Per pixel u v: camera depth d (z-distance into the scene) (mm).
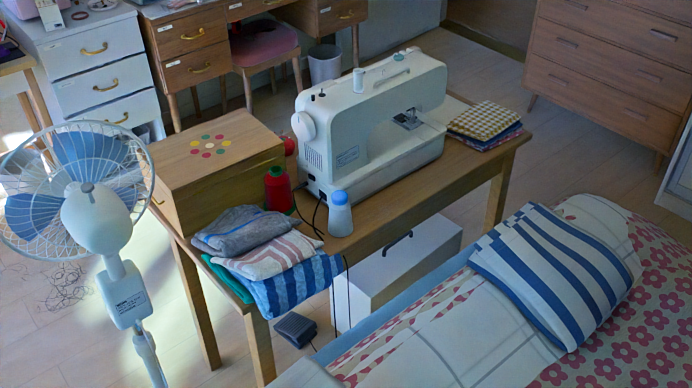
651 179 2725
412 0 3645
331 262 1346
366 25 3458
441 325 1312
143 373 1993
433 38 3843
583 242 1456
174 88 2535
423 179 1579
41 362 2031
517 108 3196
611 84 2670
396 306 1516
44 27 2191
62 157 2419
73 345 2082
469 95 3304
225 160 1406
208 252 1349
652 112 2573
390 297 1910
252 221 1373
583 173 2766
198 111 3143
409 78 1420
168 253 2415
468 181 1697
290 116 3171
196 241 1383
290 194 1460
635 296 1472
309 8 2867
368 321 1487
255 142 1459
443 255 2039
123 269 1165
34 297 2250
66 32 2169
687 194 2471
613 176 2746
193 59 2525
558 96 2917
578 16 2650
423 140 1559
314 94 1367
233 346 2069
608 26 2561
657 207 2580
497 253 1366
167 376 1982
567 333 1301
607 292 1382
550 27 2785
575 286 1345
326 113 1316
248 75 2818
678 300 1456
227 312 2182
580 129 3037
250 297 1261
